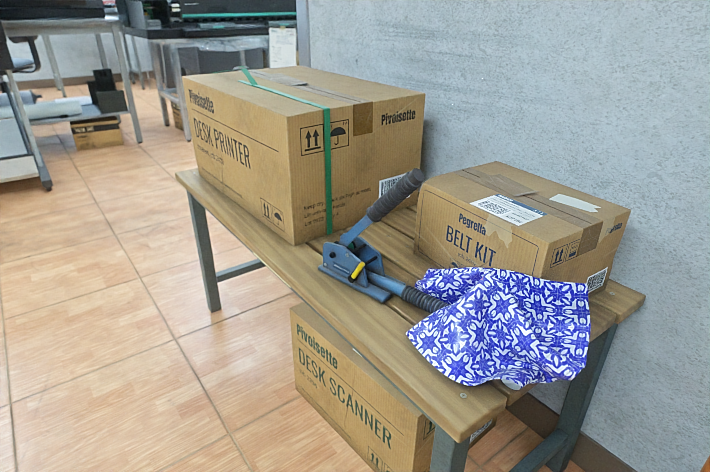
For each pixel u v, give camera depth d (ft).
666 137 2.224
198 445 3.334
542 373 1.915
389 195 2.158
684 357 2.446
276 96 2.962
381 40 3.653
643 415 2.732
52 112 8.868
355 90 3.170
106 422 3.503
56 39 15.048
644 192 2.376
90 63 15.867
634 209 2.441
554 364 1.779
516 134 2.895
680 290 2.368
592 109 2.471
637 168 2.371
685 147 2.172
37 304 4.808
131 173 8.278
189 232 6.275
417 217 2.715
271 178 2.873
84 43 15.544
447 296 2.214
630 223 2.478
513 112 2.868
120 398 3.711
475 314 1.961
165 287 5.106
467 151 3.257
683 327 2.407
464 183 2.567
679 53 2.087
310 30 4.415
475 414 1.758
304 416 3.570
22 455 3.248
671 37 2.095
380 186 3.186
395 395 2.676
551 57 2.574
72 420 3.517
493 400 1.820
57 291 5.018
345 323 2.235
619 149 2.417
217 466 3.188
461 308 1.971
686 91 2.106
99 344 4.274
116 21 8.717
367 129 2.910
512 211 2.238
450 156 3.403
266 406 3.653
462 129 3.238
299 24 4.493
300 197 2.787
